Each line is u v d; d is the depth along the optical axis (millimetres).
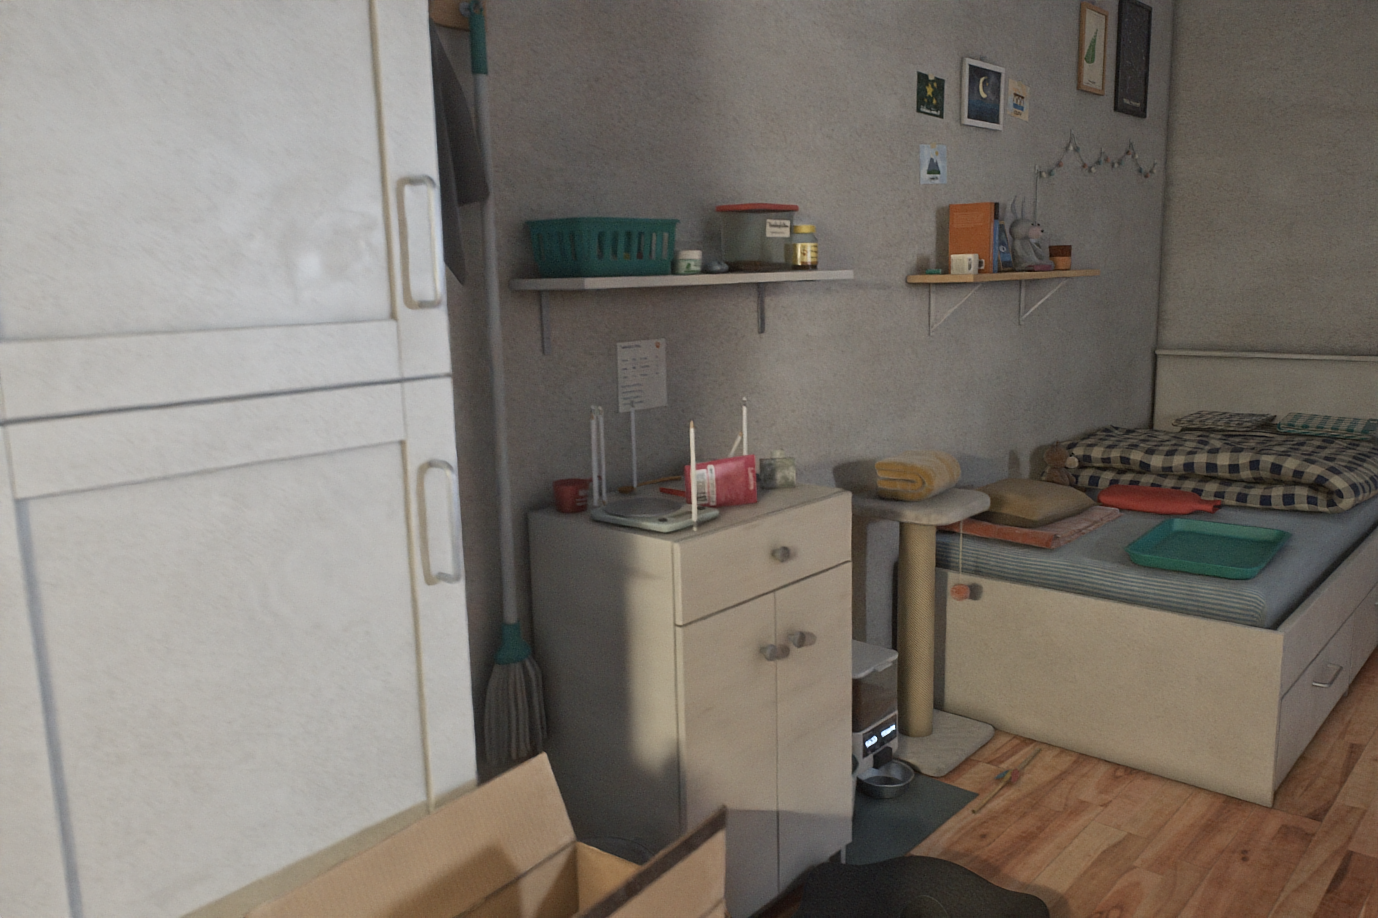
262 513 1022
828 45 2511
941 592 2872
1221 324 4237
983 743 2719
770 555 1871
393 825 1170
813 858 2072
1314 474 2976
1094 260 3832
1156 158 4199
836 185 2591
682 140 2171
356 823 1134
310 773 1087
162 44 914
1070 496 2939
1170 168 4280
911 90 2803
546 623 1942
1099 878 2129
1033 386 3549
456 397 1816
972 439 3257
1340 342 3970
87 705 920
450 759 1209
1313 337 4028
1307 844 2234
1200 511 3119
